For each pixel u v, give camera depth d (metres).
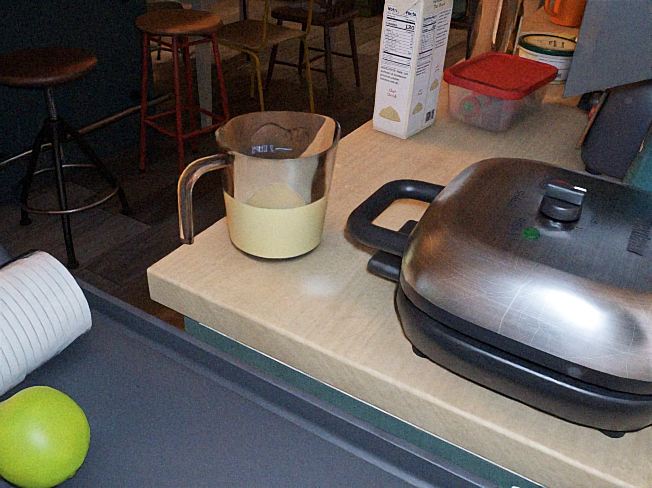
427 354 0.475
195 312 0.572
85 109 2.598
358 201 0.710
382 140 0.857
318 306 0.549
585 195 0.455
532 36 1.146
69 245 2.043
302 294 0.562
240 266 0.593
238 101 3.438
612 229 0.456
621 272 0.409
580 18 1.477
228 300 0.550
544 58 1.083
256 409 0.505
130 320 0.566
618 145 0.762
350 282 0.581
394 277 0.531
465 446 0.469
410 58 0.802
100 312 0.587
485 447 0.459
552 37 1.149
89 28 2.479
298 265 0.599
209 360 0.528
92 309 0.592
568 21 1.478
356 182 0.749
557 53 1.068
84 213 2.374
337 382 0.512
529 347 0.410
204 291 0.558
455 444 0.477
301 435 0.486
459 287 0.425
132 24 2.666
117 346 0.557
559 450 0.430
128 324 0.571
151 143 2.926
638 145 0.749
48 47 2.021
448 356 0.455
